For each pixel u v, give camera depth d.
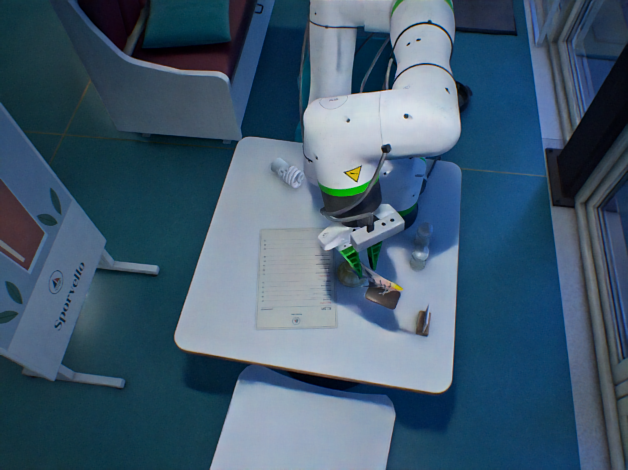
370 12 1.026
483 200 2.371
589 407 1.898
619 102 1.896
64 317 1.829
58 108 2.701
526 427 1.866
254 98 2.716
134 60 2.106
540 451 1.823
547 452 1.821
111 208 2.375
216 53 2.225
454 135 0.726
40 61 2.890
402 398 1.925
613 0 3.310
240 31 2.308
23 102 2.728
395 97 0.736
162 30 2.169
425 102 0.719
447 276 1.368
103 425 1.887
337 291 1.350
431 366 1.247
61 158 2.529
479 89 2.731
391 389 1.943
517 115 2.634
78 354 2.025
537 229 2.289
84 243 1.919
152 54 2.228
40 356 1.705
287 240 1.428
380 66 1.846
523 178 2.432
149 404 1.924
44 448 1.847
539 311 2.093
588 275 2.132
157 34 2.169
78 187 2.438
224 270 1.385
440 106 0.717
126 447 1.848
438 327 1.296
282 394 1.493
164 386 1.958
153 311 2.114
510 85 2.744
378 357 1.260
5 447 1.849
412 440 1.849
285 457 1.415
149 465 1.816
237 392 1.476
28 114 2.683
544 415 1.886
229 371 1.985
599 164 2.125
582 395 1.921
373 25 1.052
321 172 0.804
